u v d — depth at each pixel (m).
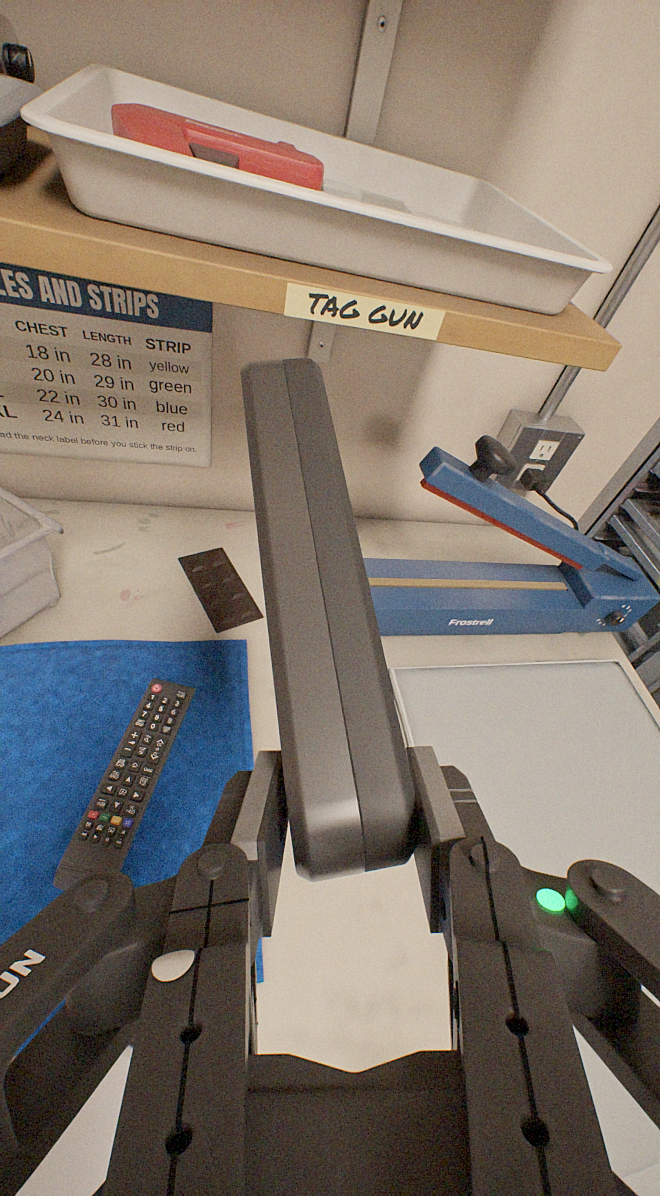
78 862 0.377
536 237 0.358
